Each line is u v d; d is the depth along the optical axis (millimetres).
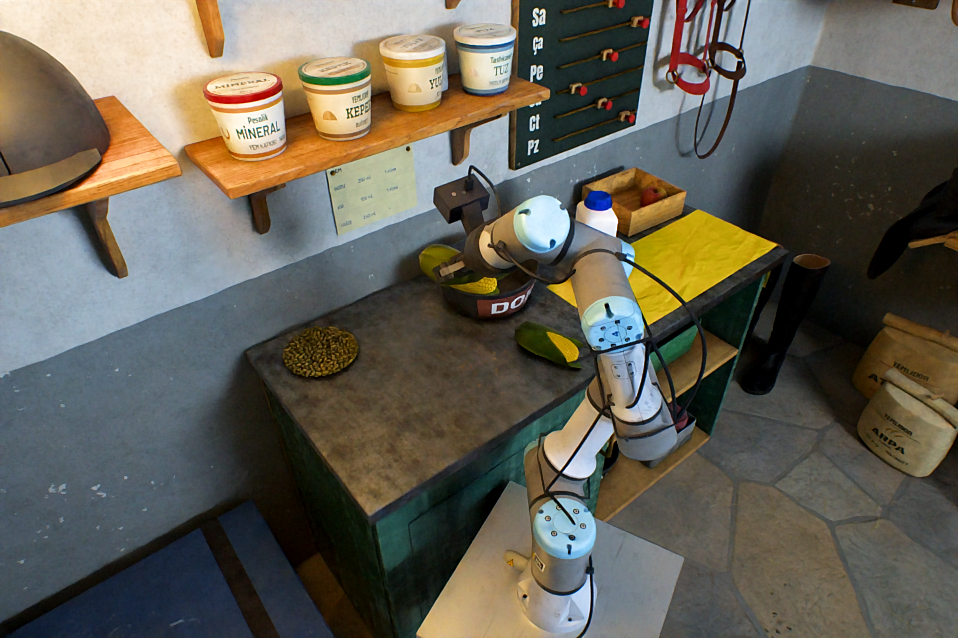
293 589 1284
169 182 1049
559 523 903
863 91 2093
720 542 1815
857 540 1811
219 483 1447
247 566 1325
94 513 1276
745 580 1724
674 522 1868
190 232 1113
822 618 1639
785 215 2492
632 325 649
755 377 2265
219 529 1393
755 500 1922
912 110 2004
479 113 1126
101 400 1165
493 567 1072
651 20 1585
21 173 677
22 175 675
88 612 1254
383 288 1466
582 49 1454
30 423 1103
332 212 1276
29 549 1225
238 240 1178
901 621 1630
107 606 1263
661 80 1729
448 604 1023
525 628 991
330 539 1464
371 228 1358
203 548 1359
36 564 1251
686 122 1904
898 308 2286
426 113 1119
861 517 1871
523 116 1443
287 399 1184
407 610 1245
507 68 1164
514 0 1286
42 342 1048
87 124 739
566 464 901
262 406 1413
